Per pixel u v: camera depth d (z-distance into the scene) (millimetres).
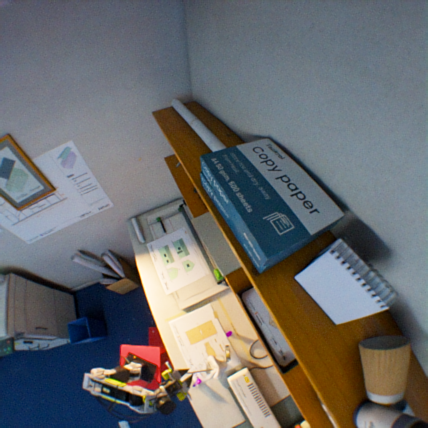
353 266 228
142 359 884
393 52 135
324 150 348
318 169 388
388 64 151
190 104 862
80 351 1508
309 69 279
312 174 413
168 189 1414
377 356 195
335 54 215
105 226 1379
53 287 1641
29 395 1083
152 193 1365
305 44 251
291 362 487
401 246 244
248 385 723
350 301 250
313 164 396
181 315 1030
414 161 182
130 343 1614
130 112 826
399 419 109
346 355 257
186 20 560
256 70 411
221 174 392
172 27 577
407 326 245
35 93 508
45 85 511
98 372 558
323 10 178
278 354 504
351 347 264
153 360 892
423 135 155
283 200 347
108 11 419
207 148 618
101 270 1621
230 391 742
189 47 665
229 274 685
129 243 1718
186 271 1172
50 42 399
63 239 1235
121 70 642
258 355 880
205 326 990
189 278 1144
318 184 407
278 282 356
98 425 1056
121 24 484
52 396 1147
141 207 1423
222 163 413
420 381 182
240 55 429
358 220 329
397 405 167
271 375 807
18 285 1063
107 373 583
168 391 536
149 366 863
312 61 262
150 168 1178
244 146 451
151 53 640
